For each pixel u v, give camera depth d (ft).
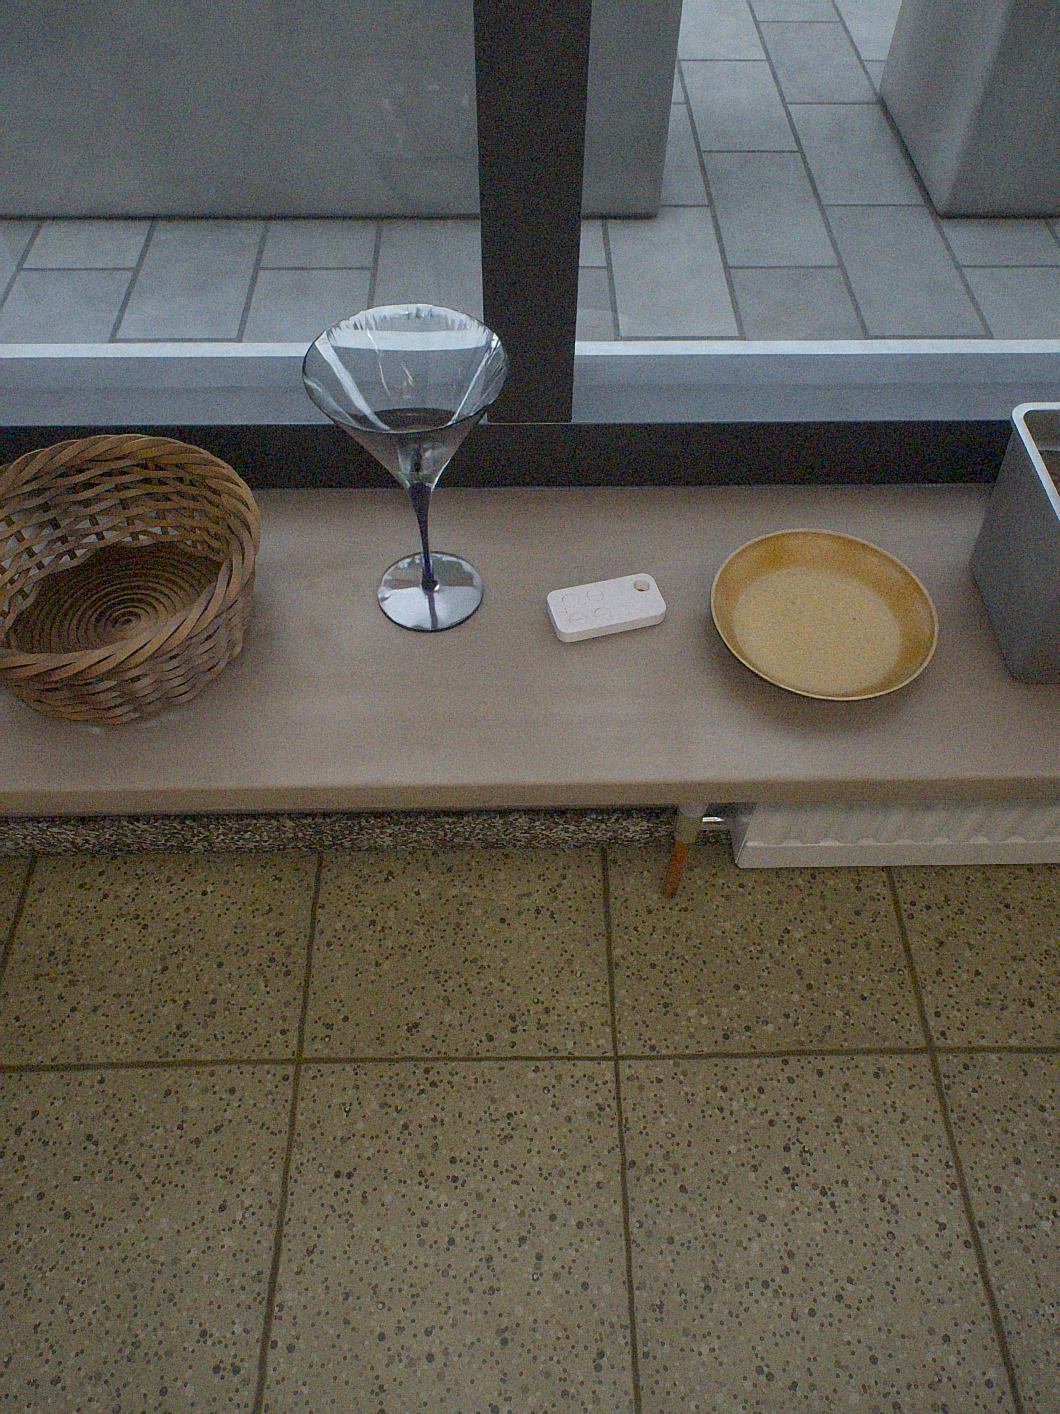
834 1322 2.769
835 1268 2.844
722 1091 3.121
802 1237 2.889
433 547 2.411
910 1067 3.169
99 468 2.242
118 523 2.447
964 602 2.327
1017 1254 2.869
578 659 2.219
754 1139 3.041
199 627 1.933
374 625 2.269
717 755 2.077
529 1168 2.988
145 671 1.963
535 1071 3.150
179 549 2.374
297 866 3.550
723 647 2.243
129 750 2.070
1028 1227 2.910
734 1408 2.654
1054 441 2.148
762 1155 3.015
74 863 3.548
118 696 1.999
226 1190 2.945
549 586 2.343
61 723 2.107
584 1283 2.817
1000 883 3.539
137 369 2.479
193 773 2.040
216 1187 2.949
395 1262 2.842
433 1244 2.869
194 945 3.378
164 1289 2.798
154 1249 2.855
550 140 1.861
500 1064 3.161
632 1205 2.933
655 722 2.123
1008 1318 2.778
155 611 2.270
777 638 2.242
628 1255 2.858
